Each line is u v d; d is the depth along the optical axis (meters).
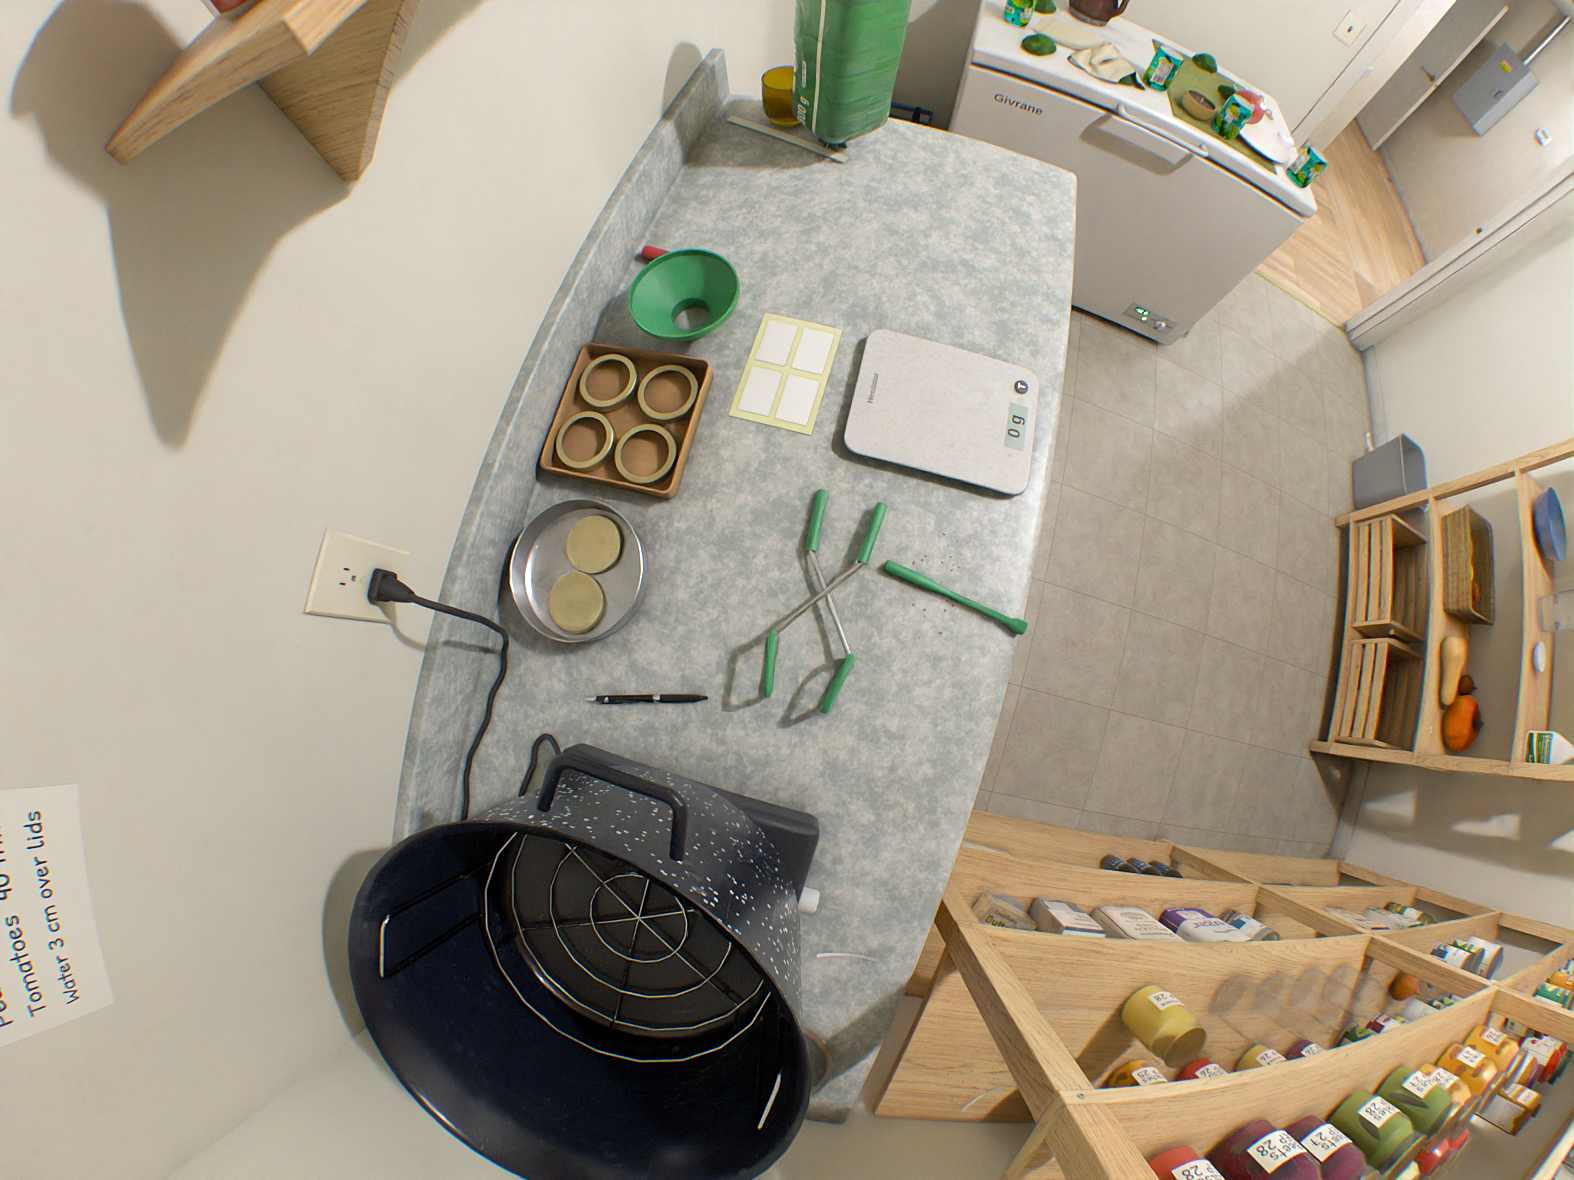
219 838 0.256
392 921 0.317
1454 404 1.096
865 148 0.705
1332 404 1.604
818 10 0.428
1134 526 1.553
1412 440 1.278
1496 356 0.837
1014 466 0.623
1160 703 1.490
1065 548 1.548
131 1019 0.121
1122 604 1.526
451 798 0.592
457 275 0.403
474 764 0.608
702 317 0.669
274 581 0.305
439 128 0.295
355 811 0.434
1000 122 1.018
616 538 0.628
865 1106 0.592
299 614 0.338
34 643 0.106
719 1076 0.397
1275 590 1.522
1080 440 1.586
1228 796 1.447
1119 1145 0.216
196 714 0.240
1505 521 0.863
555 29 0.339
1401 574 1.367
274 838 0.320
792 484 0.642
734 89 0.773
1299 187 0.785
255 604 0.289
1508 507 0.848
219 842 0.256
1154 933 0.798
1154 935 0.790
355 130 0.193
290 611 0.327
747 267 0.678
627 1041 0.465
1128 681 1.500
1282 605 1.516
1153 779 1.463
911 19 1.193
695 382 0.636
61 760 0.122
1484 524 0.925
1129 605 1.526
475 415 0.509
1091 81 0.809
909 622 0.622
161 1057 0.134
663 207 0.692
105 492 0.149
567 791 0.394
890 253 0.678
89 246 0.086
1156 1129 0.261
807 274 0.675
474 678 0.606
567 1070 0.390
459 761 0.601
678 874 0.305
